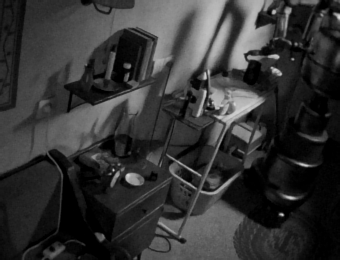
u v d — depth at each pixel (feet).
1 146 5.656
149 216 7.375
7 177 5.761
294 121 9.846
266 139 12.977
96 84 6.331
